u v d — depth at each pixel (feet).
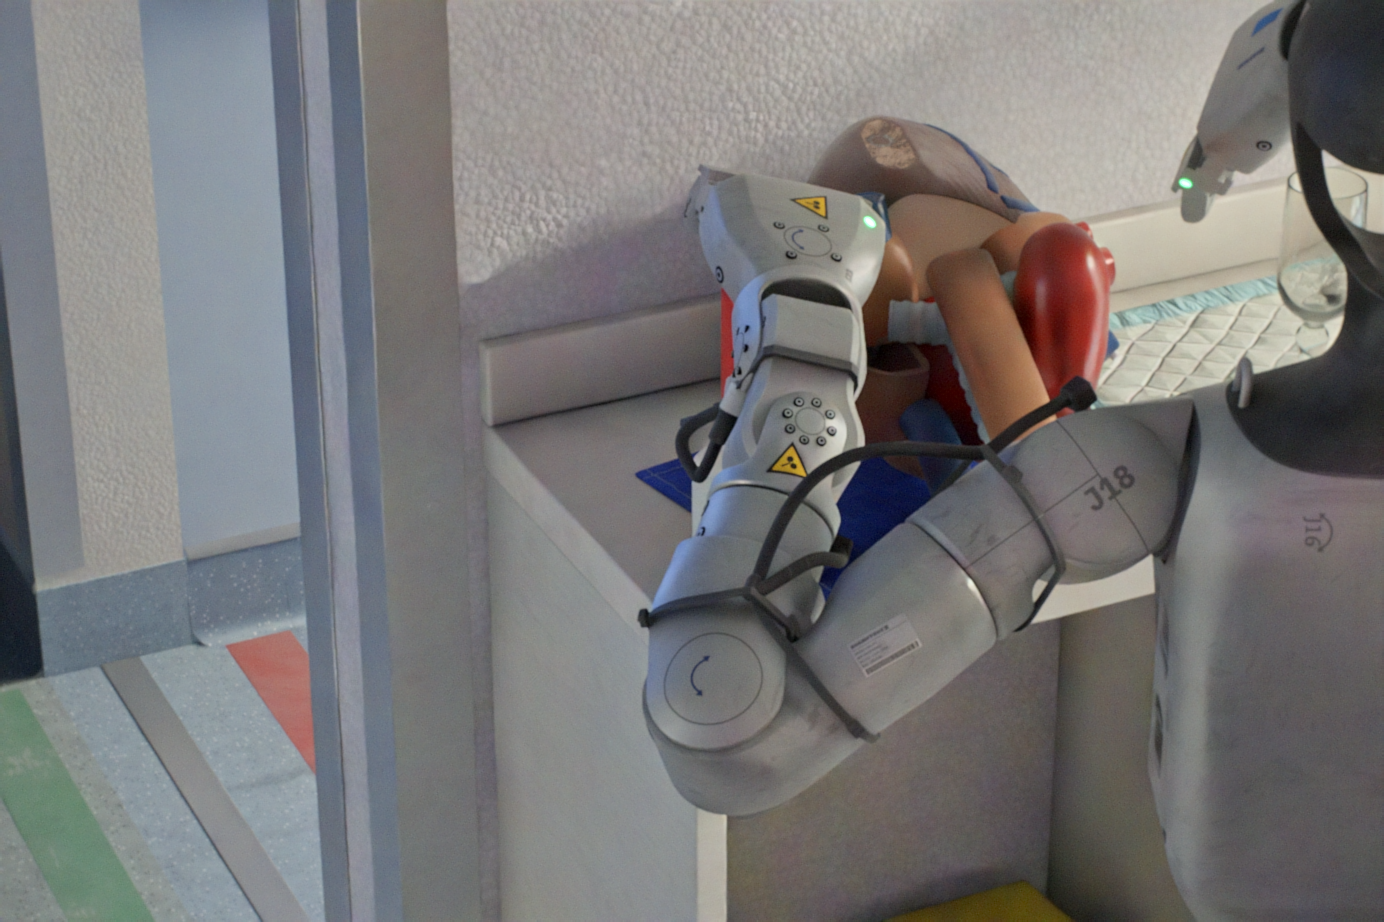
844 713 4.855
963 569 4.913
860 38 6.641
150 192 10.889
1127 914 7.484
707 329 6.709
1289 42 5.731
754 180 5.503
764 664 4.881
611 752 6.362
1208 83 7.048
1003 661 7.471
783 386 5.159
